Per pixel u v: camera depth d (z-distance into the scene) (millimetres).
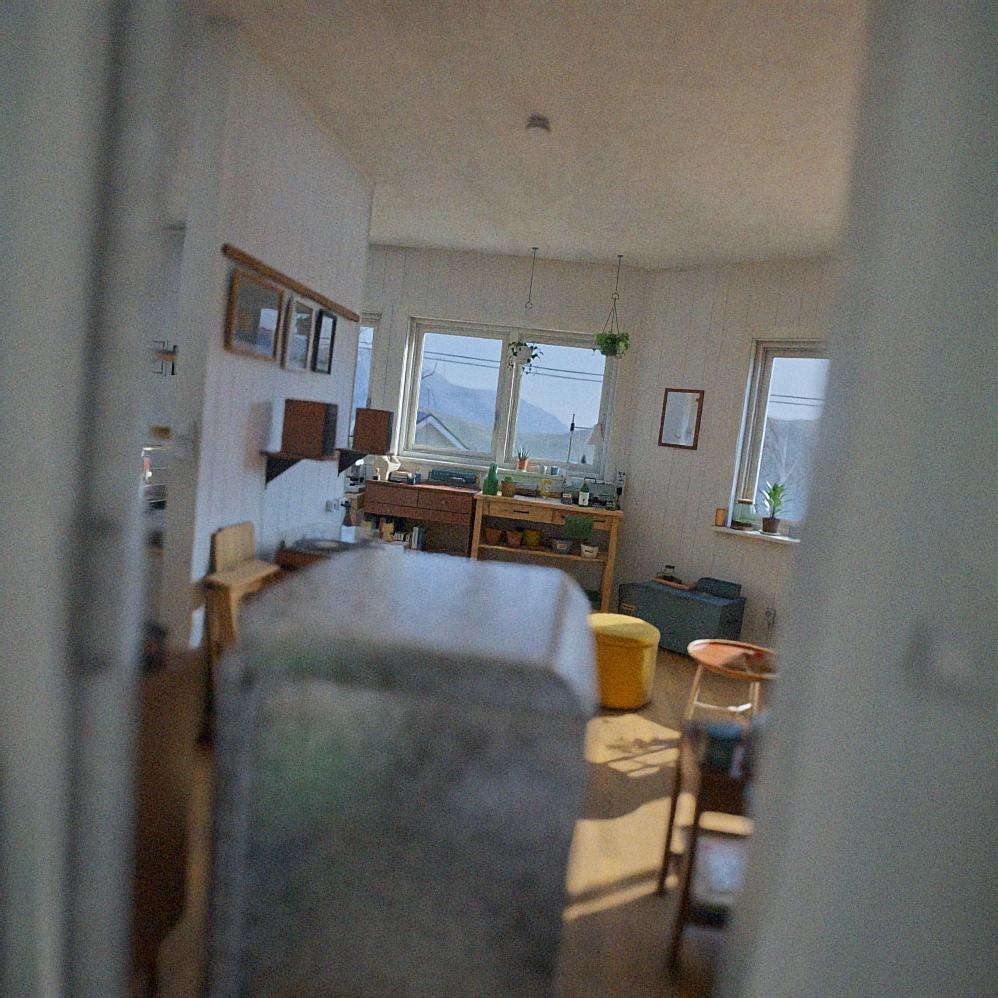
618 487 5169
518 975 1108
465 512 4934
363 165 3573
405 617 1225
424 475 5367
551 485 5254
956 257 756
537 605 1418
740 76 2305
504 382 5344
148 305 919
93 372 925
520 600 1444
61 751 953
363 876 1121
